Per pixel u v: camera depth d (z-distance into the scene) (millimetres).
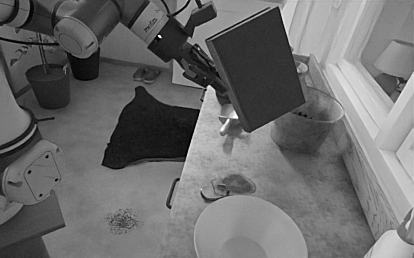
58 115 2130
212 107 961
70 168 1713
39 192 385
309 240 579
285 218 540
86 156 1815
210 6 468
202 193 640
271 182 704
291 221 530
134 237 1400
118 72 2837
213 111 941
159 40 493
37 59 2406
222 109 917
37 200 386
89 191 1592
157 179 1736
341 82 1176
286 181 714
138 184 1683
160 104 2426
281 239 532
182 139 2074
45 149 373
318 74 1179
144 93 2548
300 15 2332
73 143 1899
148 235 1420
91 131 2027
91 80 2634
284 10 2260
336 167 785
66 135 1955
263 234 554
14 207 491
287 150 820
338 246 576
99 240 1362
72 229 1389
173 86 2743
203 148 777
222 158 754
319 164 786
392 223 554
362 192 681
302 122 740
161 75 2904
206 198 628
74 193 1567
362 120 933
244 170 727
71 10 411
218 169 717
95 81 2628
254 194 664
